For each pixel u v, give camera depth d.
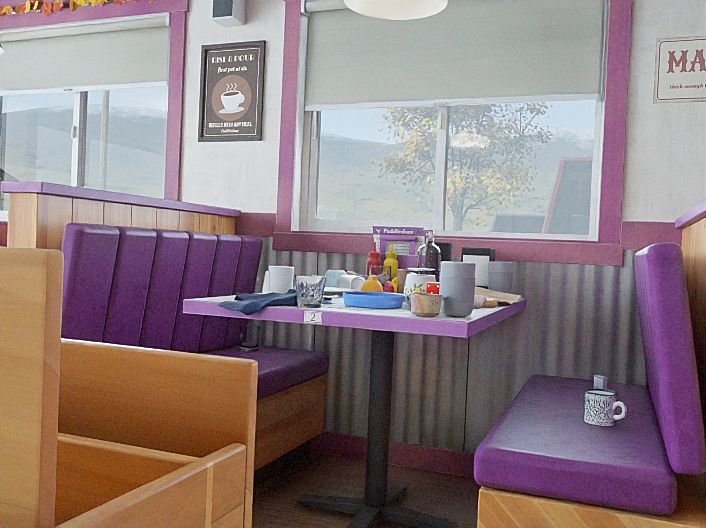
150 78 3.342
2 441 0.214
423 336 2.818
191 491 0.272
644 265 1.552
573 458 1.516
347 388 2.943
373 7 2.349
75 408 0.350
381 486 2.233
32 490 0.209
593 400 1.835
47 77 3.583
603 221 2.548
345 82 2.965
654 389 1.831
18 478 0.211
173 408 0.328
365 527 2.101
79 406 0.349
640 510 1.450
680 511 1.487
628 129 2.532
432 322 1.611
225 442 0.317
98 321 2.155
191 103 3.234
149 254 2.321
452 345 2.774
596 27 2.591
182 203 2.697
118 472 0.297
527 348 2.662
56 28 3.515
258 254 3.028
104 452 0.299
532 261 2.640
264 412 2.439
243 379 0.314
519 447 1.581
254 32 3.109
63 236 2.028
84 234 2.022
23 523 0.211
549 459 1.521
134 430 0.336
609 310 2.546
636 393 2.305
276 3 3.068
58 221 2.134
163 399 0.330
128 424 0.338
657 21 2.495
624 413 1.803
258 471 2.532
